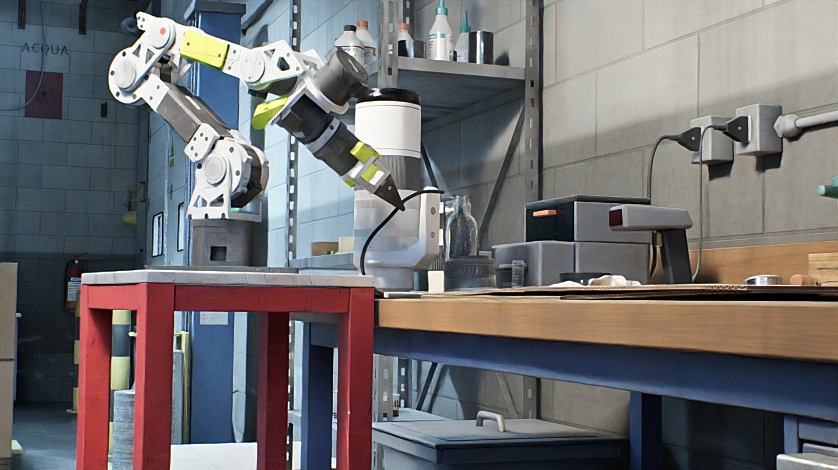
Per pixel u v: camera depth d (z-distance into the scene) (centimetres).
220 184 164.1
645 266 201.9
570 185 274.2
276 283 154.6
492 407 311.4
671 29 235.9
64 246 1009.4
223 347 559.5
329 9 471.7
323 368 204.6
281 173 538.5
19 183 998.9
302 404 206.6
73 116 1017.0
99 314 171.5
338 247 344.5
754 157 209.2
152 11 932.0
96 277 166.6
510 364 127.5
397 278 178.6
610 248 199.7
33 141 1004.5
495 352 131.3
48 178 1007.4
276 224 544.4
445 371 343.3
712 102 221.8
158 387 146.2
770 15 206.2
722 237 217.5
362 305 160.7
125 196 1029.3
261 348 186.4
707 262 216.0
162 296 146.9
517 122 296.2
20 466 558.2
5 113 997.6
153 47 171.8
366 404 160.4
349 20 445.3
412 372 369.2
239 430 605.7
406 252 176.5
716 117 214.0
